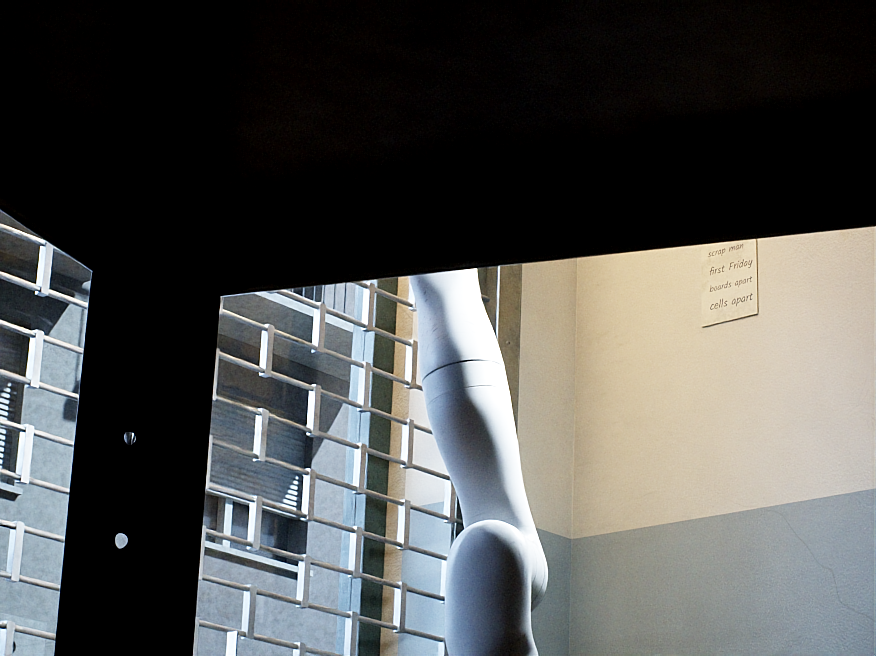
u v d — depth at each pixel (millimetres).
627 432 3473
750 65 991
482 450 2266
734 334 3380
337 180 1145
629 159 1101
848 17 941
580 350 3591
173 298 1225
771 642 3171
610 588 3407
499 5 948
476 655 2150
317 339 3057
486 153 1102
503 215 1165
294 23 973
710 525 3309
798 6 934
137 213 1201
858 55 975
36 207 1145
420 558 3293
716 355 3393
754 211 1106
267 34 985
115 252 1219
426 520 3307
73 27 986
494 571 2172
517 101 1041
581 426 3544
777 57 982
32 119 1086
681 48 979
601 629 3396
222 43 996
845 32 955
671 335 3467
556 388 3539
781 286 3343
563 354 3572
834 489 3171
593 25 962
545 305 3560
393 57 1002
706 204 1118
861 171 1089
